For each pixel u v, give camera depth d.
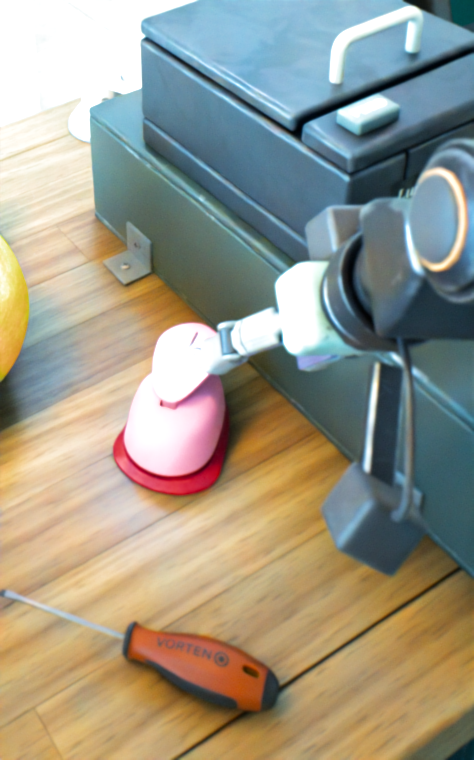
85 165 0.892
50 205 0.847
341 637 0.515
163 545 0.569
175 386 0.598
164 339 0.627
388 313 0.339
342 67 0.576
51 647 0.525
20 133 0.945
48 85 2.854
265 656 0.511
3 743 0.487
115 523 0.583
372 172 0.535
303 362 0.495
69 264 0.781
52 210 0.841
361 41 0.620
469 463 0.506
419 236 0.305
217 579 0.548
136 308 0.733
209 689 0.481
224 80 0.605
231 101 0.605
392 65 0.592
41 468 0.621
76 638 0.528
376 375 0.360
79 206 0.842
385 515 0.334
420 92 0.565
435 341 0.538
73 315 0.732
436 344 0.536
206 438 0.596
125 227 0.781
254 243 0.621
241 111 0.598
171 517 0.584
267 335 0.430
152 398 0.606
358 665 0.503
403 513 0.327
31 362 0.697
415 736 0.473
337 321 0.383
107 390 0.669
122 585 0.550
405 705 0.485
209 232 0.666
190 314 0.722
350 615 0.525
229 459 0.614
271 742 0.476
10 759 0.480
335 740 0.474
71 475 0.615
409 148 0.545
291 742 0.475
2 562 0.569
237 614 0.531
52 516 0.591
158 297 0.740
